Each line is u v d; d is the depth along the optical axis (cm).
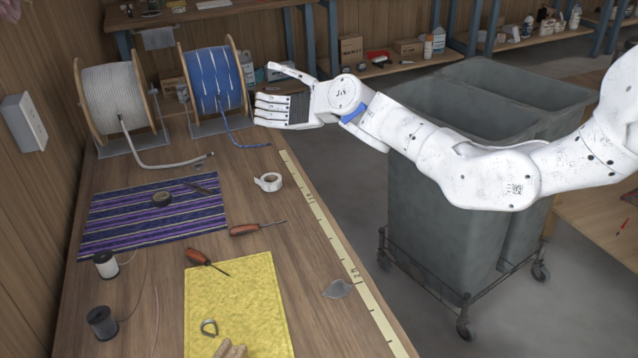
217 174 132.1
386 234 223.6
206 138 151.5
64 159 130.8
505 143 123.3
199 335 85.4
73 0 209.4
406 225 175.2
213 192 124.6
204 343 83.9
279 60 365.2
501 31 396.0
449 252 158.5
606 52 404.2
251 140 148.6
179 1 286.3
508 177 63.2
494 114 149.1
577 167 58.1
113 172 136.8
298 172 130.7
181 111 301.8
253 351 81.8
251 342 83.4
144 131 158.5
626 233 183.7
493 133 152.1
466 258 153.2
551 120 136.1
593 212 195.6
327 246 104.3
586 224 189.5
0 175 86.6
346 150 293.3
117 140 153.1
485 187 66.2
